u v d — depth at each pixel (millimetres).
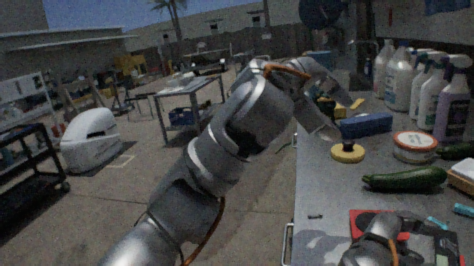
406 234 368
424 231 292
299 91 294
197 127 3198
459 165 467
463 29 652
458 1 516
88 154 2857
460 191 452
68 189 2499
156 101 3197
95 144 2953
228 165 217
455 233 335
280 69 231
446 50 990
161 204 230
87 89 10373
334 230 441
